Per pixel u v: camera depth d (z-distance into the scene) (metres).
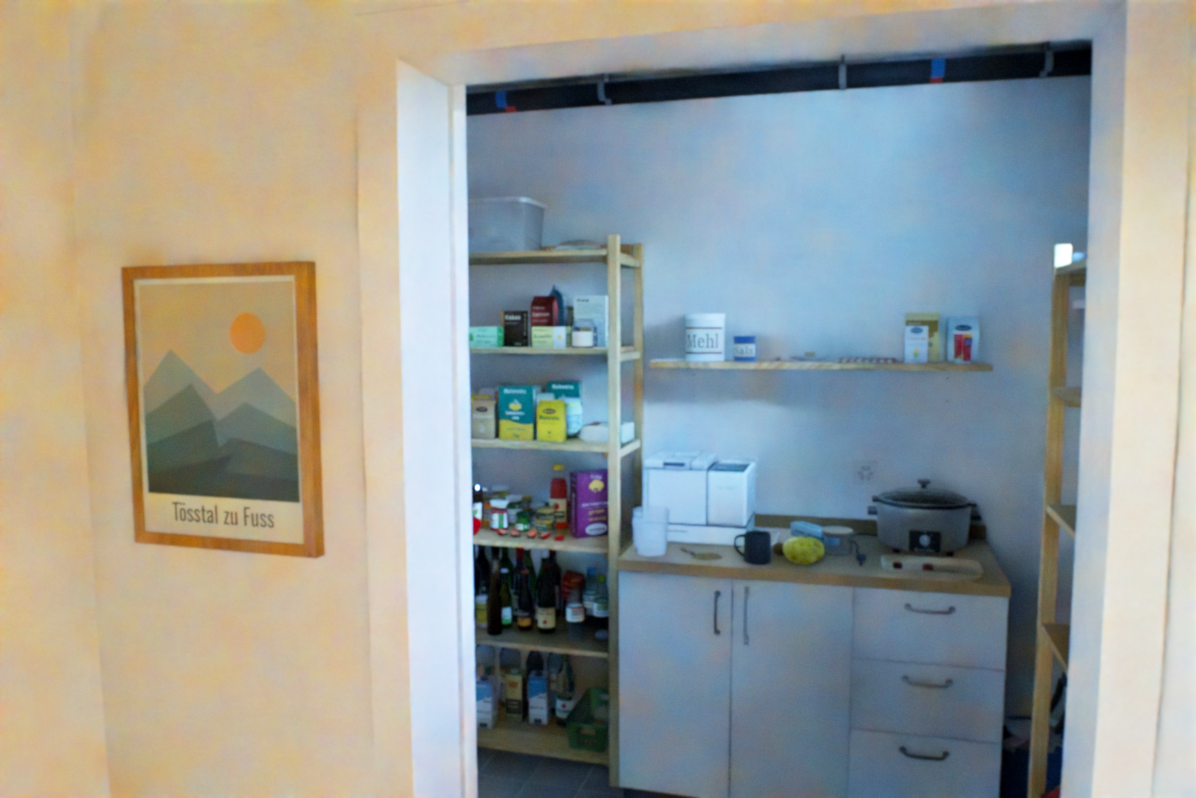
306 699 1.239
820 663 2.828
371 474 1.167
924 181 3.163
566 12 1.045
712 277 3.399
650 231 3.449
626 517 3.572
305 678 1.237
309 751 1.246
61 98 1.251
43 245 1.231
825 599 2.807
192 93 1.209
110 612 1.324
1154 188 0.892
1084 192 3.023
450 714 1.295
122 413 1.286
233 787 1.288
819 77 3.063
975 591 2.661
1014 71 2.909
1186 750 0.937
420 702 1.205
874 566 2.853
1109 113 0.950
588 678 3.674
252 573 1.246
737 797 2.940
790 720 2.870
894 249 3.210
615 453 3.144
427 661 1.223
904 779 2.785
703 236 3.395
